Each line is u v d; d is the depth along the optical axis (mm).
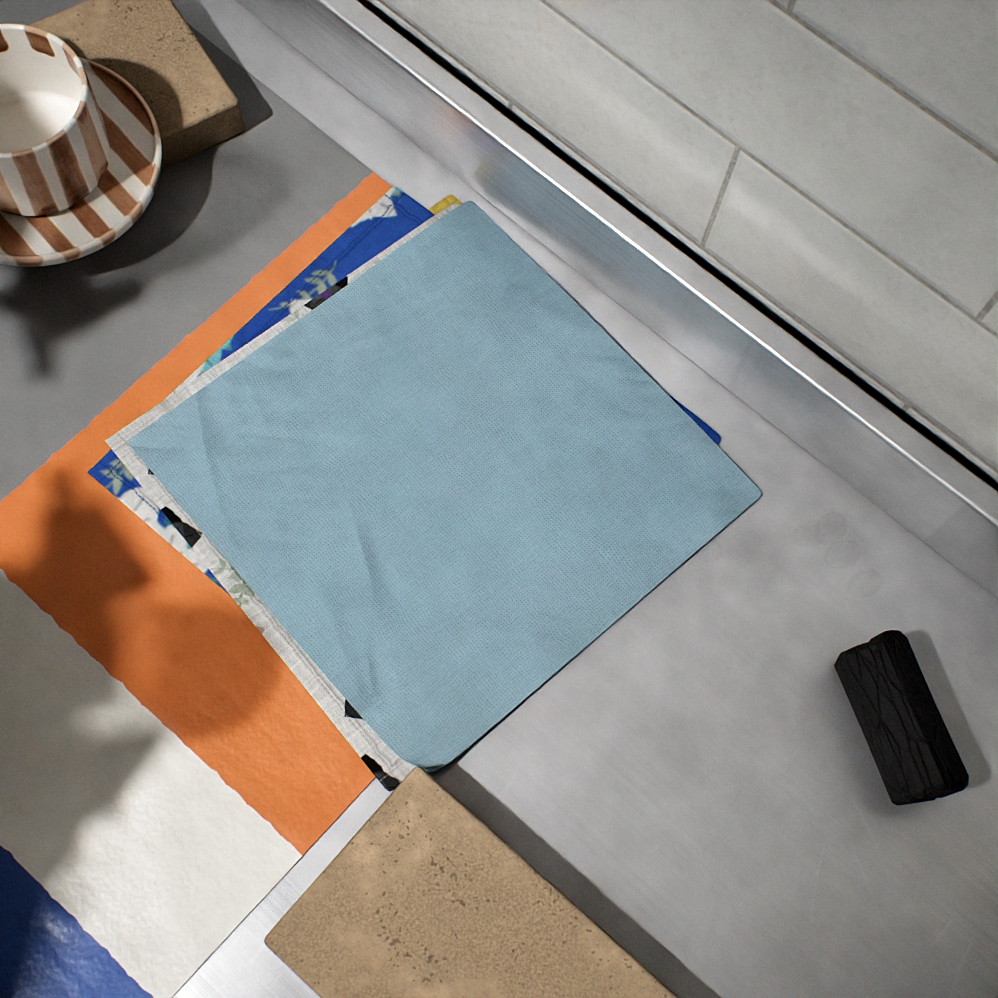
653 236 769
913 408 761
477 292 823
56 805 707
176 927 689
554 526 772
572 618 754
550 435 792
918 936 707
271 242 834
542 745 732
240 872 700
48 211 780
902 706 708
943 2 542
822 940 703
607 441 792
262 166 853
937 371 720
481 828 683
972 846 725
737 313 754
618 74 725
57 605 745
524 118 824
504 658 743
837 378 743
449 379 802
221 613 748
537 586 758
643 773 729
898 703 709
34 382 792
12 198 764
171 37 845
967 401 721
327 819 711
